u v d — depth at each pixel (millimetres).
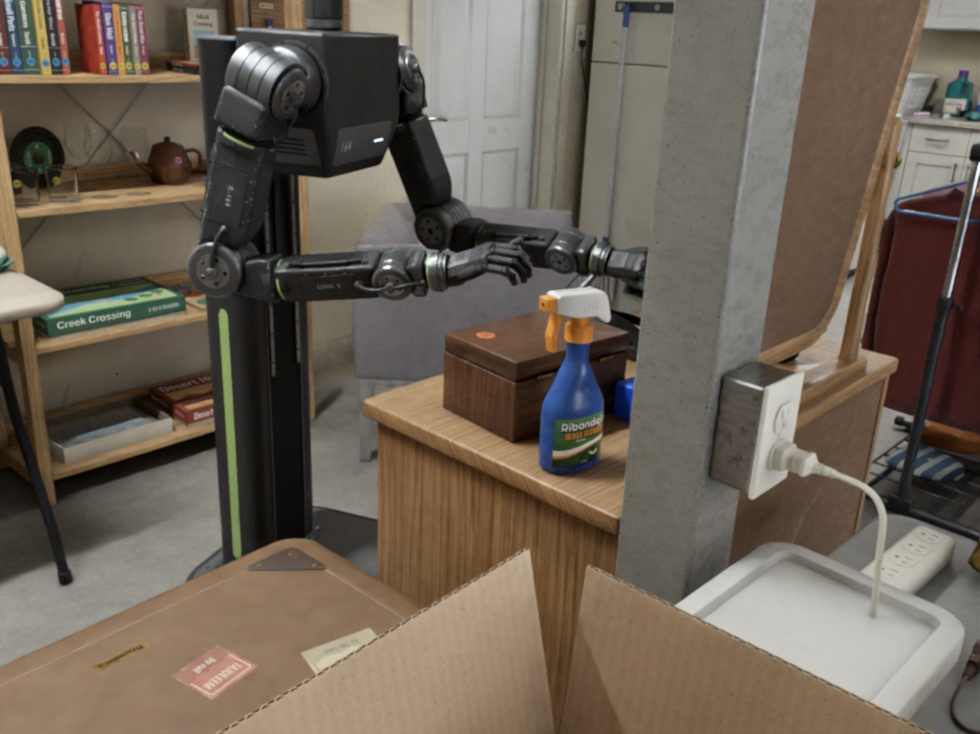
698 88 803
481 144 4193
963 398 2690
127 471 2855
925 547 1138
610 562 1057
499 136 4265
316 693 434
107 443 2771
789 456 861
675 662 505
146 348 3132
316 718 434
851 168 1276
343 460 2982
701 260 839
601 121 4379
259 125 1394
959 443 3072
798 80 820
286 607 1107
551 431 1086
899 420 3407
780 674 465
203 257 1488
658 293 879
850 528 1645
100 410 2986
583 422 1088
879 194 1384
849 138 1234
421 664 483
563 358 1198
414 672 480
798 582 897
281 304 1795
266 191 1496
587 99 4422
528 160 4456
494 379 1180
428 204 1841
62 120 2744
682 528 923
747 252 838
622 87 4257
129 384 3122
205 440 3080
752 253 846
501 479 1131
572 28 4242
